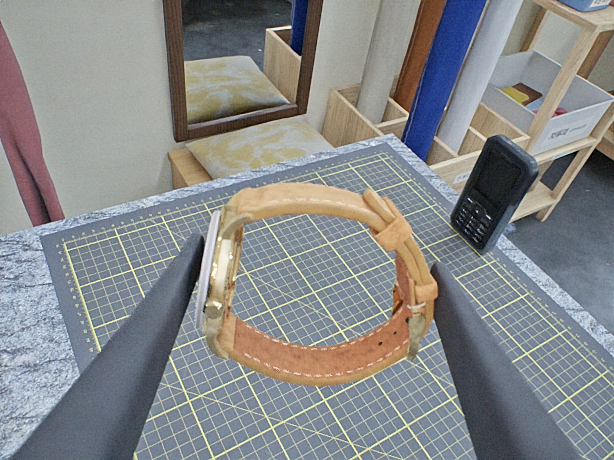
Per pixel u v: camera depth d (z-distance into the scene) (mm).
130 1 996
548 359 464
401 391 422
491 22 1111
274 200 120
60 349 414
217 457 367
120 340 94
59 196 1221
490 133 1480
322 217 561
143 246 499
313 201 120
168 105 1206
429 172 651
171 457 363
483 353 104
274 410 397
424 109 1184
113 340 94
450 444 395
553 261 1790
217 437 377
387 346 144
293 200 120
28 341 415
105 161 1221
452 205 605
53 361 406
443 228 574
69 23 965
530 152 1450
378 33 1238
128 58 1074
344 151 660
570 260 1805
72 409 78
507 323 488
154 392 98
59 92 1047
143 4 1013
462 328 113
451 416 412
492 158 495
